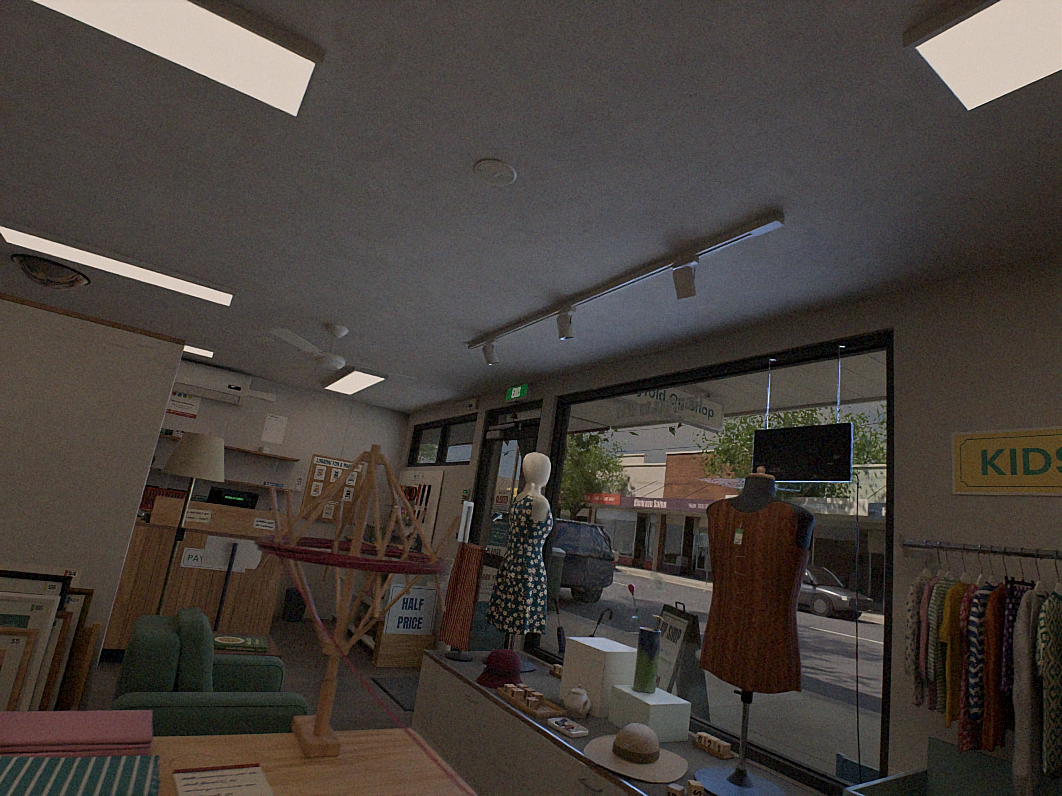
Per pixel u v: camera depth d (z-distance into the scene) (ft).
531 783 7.701
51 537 6.407
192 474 8.194
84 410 6.727
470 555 11.583
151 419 7.101
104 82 5.521
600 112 5.083
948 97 4.162
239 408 19.218
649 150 5.488
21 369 6.434
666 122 5.084
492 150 5.833
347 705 11.721
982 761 5.395
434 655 11.055
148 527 12.386
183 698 5.608
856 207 5.849
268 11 4.450
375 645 15.364
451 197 6.814
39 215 8.864
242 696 5.938
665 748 7.678
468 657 11.113
